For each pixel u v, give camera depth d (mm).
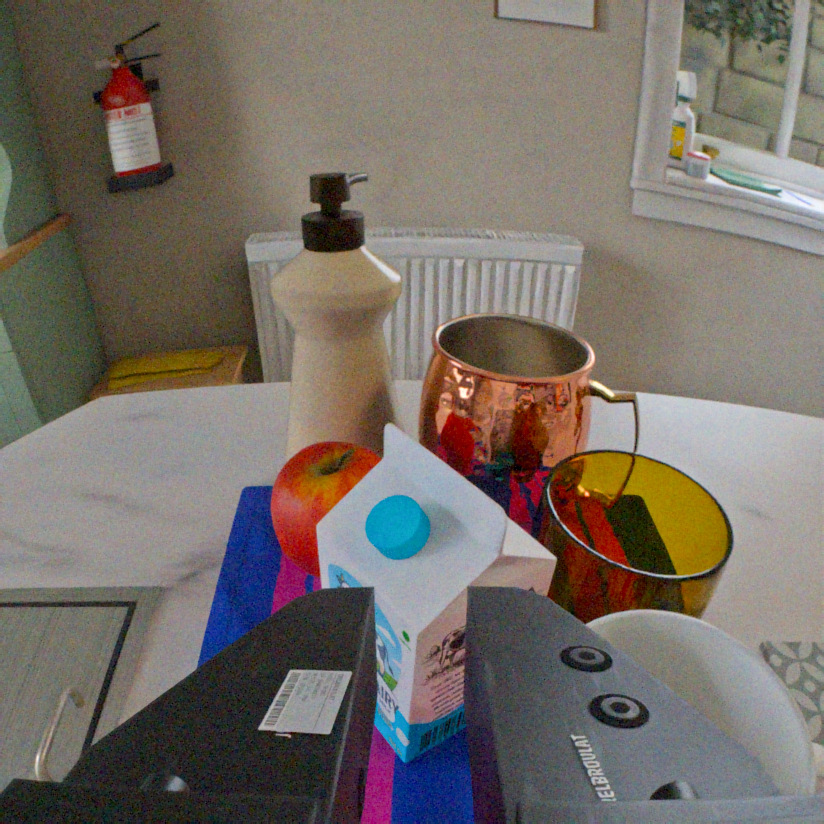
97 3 870
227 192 1258
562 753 70
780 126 1052
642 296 1334
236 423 422
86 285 1440
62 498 386
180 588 322
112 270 1428
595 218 1200
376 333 295
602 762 67
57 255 1271
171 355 1545
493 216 1245
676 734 70
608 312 1389
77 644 302
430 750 250
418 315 1359
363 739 101
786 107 995
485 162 1142
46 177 1181
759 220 1078
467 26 891
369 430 323
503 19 864
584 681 84
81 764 76
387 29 920
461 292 1300
